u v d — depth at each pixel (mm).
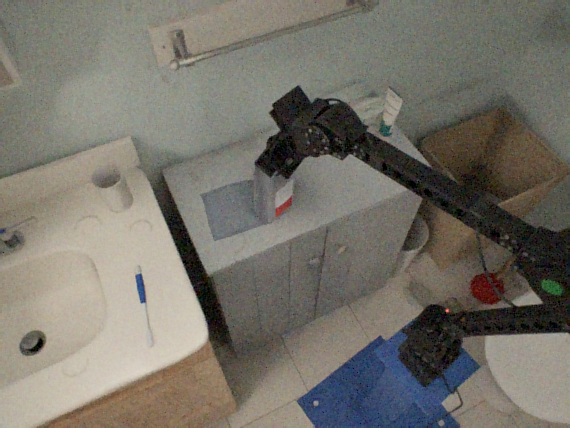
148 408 1105
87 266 1073
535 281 594
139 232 1047
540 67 1588
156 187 1291
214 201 1166
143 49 949
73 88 946
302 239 1164
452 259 1880
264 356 1750
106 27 879
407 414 1620
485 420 1618
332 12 1065
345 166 1227
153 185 1279
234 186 1192
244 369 1723
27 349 1040
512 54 1576
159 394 1069
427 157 1661
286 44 1106
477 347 1762
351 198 1169
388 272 1684
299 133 762
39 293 1095
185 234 1533
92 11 844
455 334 870
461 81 1565
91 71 935
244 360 1742
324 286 1497
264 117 1268
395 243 1484
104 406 968
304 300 1515
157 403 1106
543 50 1553
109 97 1000
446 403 1651
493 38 1457
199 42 970
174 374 1004
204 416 1403
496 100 1774
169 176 1213
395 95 1151
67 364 883
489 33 1428
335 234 1228
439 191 656
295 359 1742
